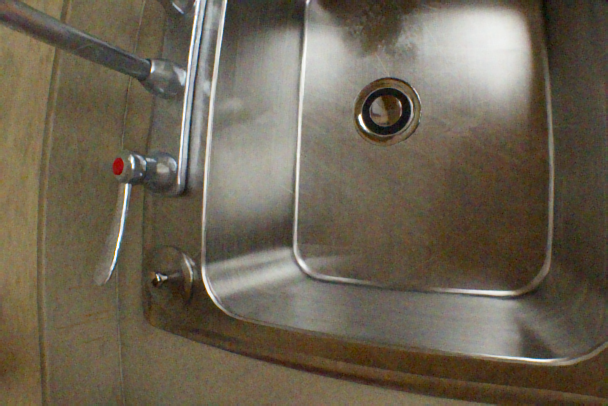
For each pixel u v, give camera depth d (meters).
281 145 0.462
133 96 0.406
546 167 0.362
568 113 0.306
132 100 0.407
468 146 0.401
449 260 0.407
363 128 0.456
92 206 0.375
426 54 0.423
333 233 0.470
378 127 0.448
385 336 0.281
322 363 0.285
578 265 0.277
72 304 0.349
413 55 0.431
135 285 0.391
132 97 0.407
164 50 0.361
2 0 0.191
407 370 0.256
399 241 0.433
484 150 0.393
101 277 0.280
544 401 0.211
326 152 0.478
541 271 0.360
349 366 0.275
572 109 0.295
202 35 0.357
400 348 0.261
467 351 0.244
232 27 0.363
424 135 0.424
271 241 0.448
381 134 0.446
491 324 0.295
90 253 0.373
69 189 0.346
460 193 0.404
